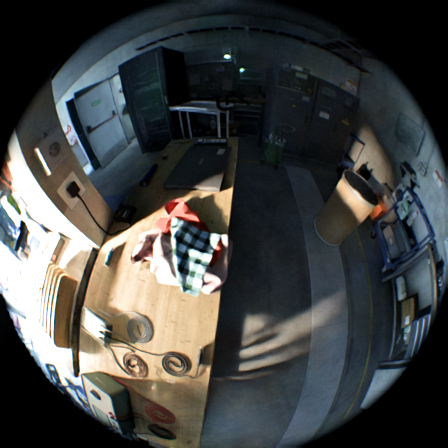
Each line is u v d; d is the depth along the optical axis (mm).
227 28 630
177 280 319
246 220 1420
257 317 927
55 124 103
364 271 1006
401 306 479
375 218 1303
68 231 332
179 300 310
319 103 1196
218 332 874
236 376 659
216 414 414
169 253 346
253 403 481
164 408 122
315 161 2054
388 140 826
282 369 655
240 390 577
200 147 671
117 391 104
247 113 1849
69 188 223
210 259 342
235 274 1128
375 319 670
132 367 190
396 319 431
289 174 1850
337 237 1096
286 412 348
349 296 903
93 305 274
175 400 149
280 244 1261
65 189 220
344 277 1015
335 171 2000
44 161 104
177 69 1265
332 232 1104
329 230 1126
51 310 160
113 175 2105
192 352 238
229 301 1008
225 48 1025
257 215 1451
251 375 656
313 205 1519
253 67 1302
